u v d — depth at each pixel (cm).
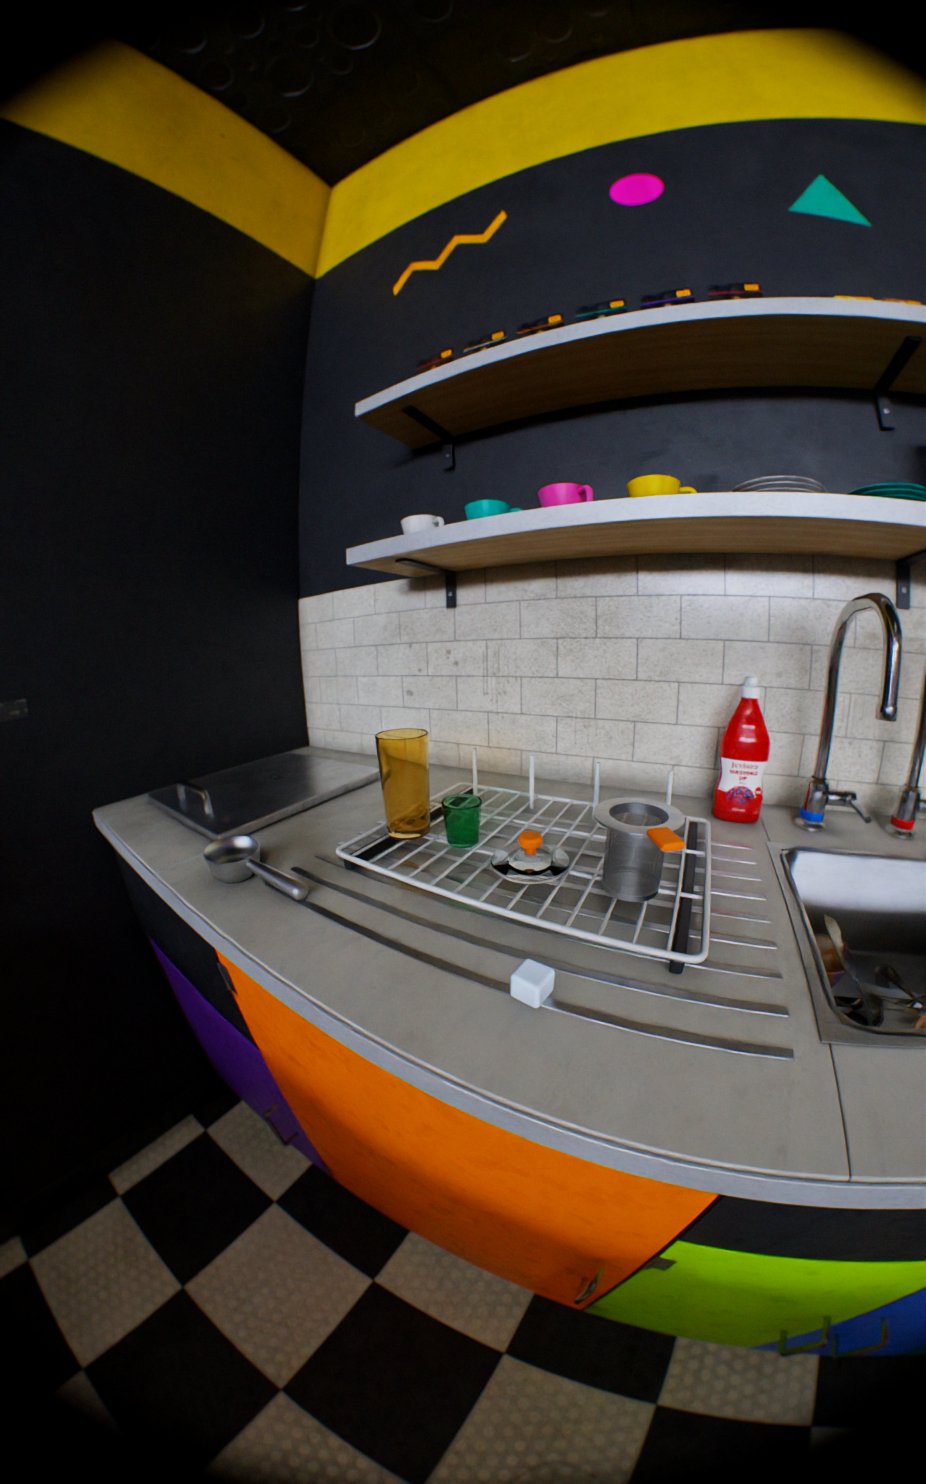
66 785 57.0
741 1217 14.8
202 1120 70.3
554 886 43.3
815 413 43.7
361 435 86.0
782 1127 14.1
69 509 50.4
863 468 42.4
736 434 51.3
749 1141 13.9
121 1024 61.6
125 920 66.6
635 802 39.7
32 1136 35.0
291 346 84.0
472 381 55.1
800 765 57.3
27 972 45.7
